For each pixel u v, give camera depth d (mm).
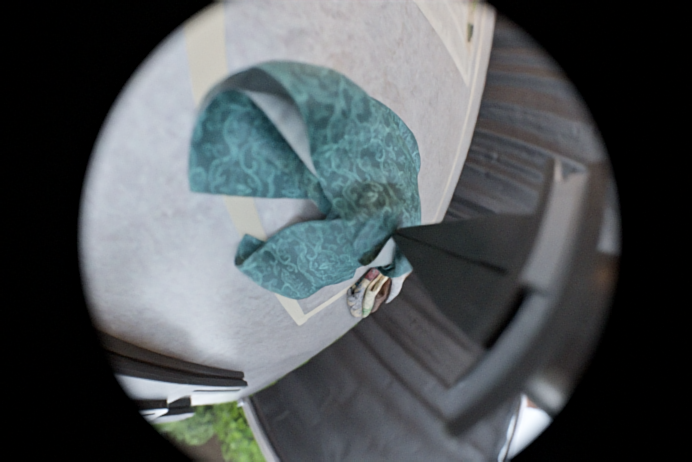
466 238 56
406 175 116
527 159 254
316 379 339
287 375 327
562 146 152
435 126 173
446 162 282
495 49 146
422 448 160
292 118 53
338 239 114
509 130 259
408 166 117
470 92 198
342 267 144
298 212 109
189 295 71
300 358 316
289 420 231
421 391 301
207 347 98
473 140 371
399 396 295
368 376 355
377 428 225
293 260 117
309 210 115
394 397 297
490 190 397
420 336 447
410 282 643
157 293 51
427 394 290
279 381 318
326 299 219
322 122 60
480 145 358
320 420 233
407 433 201
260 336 153
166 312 59
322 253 125
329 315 266
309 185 90
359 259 120
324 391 310
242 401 214
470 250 51
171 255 54
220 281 87
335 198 99
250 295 114
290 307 166
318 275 136
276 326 166
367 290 255
